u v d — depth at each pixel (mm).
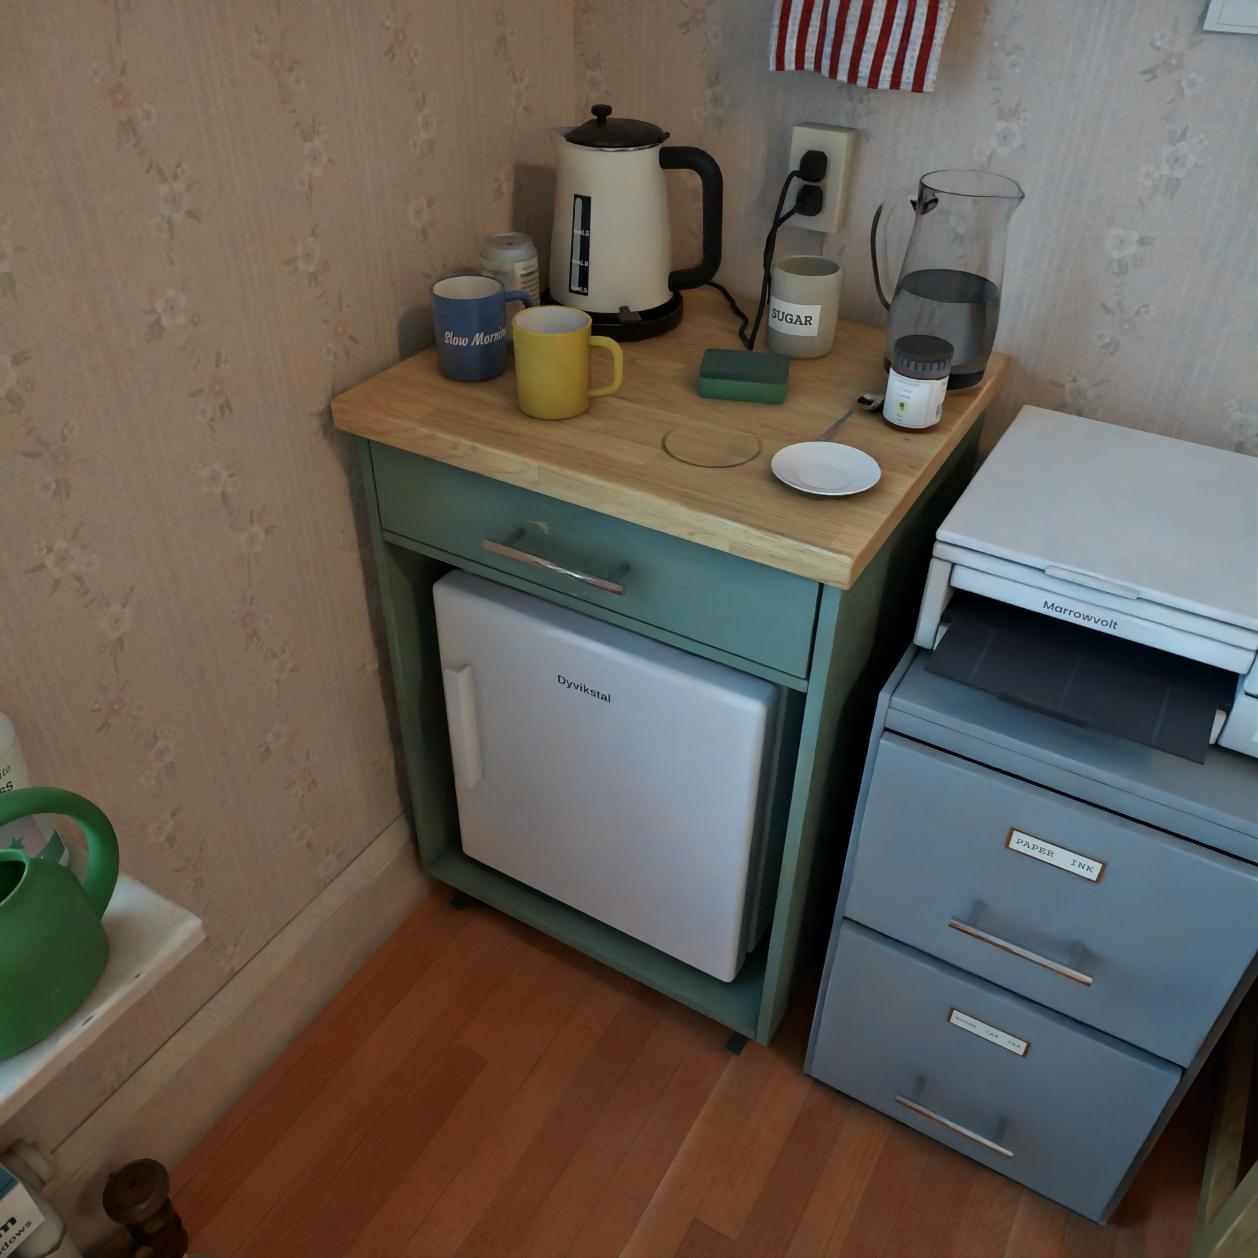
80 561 1001
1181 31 1068
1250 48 1047
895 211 1299
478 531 1186
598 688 1248
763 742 1171
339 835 1507
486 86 1276
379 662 1459
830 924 1563
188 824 1238
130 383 987
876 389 1208
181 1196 1363
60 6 828
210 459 1096
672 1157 1409
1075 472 1123
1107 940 1064
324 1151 1410
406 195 1219
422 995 1597
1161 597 952
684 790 1264
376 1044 1533
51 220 875
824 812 1250
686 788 1260
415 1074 1497
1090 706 966
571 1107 1462
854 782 1359
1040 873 1063
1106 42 1104
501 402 1170
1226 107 1081
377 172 1169
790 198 1320
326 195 1117
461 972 1629
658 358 1269
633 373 1234
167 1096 1330
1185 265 1172
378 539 1286
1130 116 1127
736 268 1443
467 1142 1422
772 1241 1328
